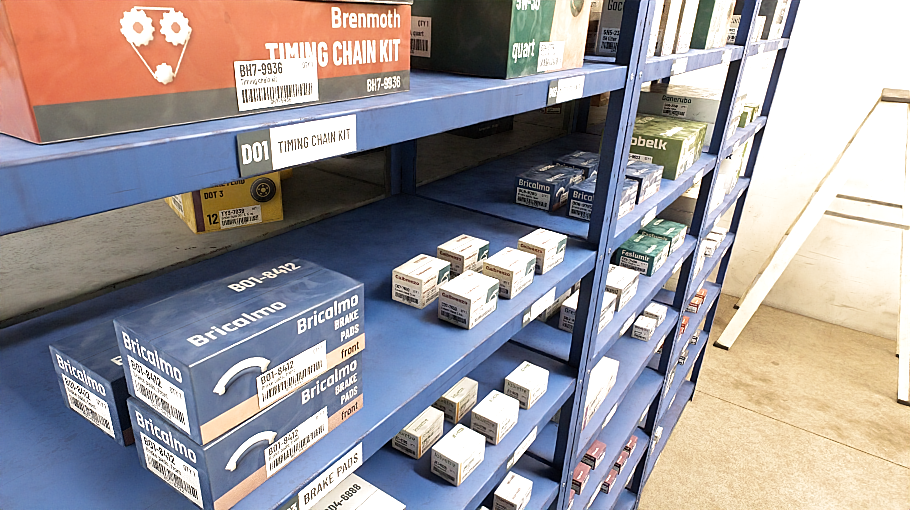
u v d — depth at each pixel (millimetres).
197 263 865
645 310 1818
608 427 1764
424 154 1552
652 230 1683
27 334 672
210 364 408
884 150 3417
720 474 2532
